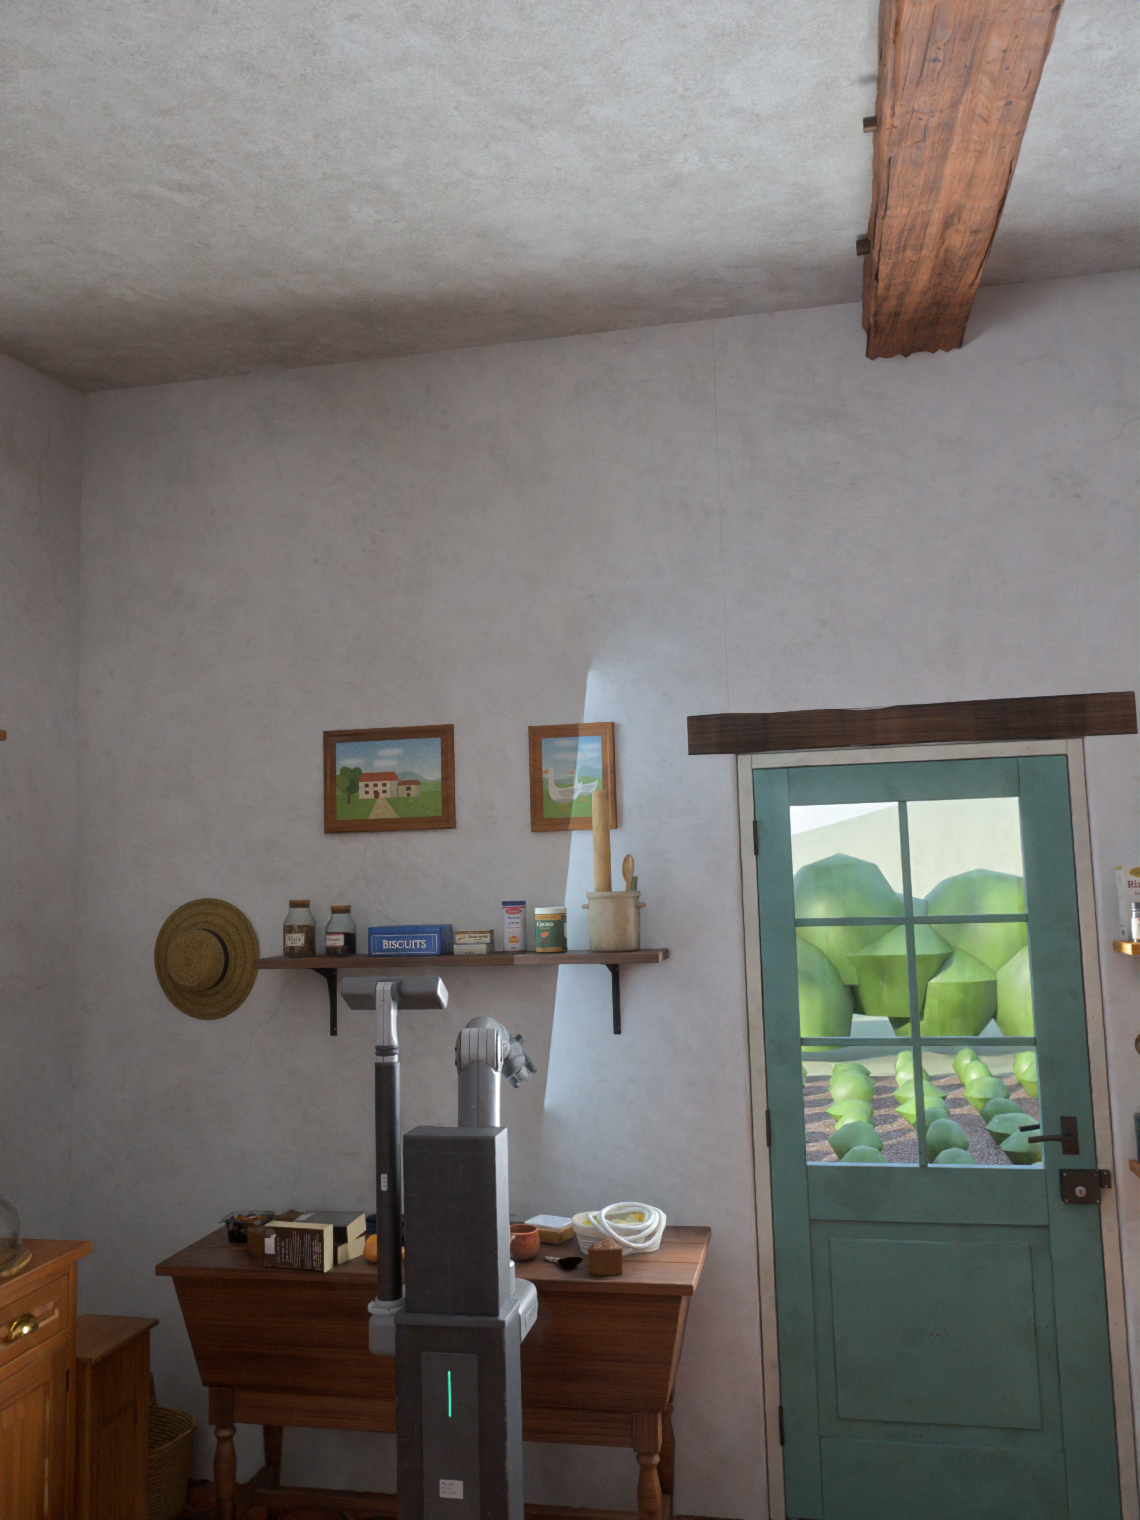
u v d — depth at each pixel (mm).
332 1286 3083
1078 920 3352
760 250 3234
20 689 3723
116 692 3989
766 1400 3374
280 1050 3753
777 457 3630
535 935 3494
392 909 3727
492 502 3795
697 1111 3485
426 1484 2331
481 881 3680
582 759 3642
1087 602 3412
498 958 3421
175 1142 3791
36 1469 2826
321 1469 3598
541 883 3643
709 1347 3414
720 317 3702
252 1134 3744
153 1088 3824
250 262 3162
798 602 3574
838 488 3584
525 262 3240
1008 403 3511
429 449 3855
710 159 2737
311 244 3073
